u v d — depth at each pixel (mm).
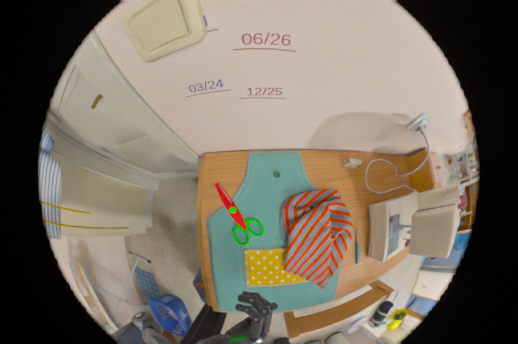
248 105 188
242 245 280
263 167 330
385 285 182
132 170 732
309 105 185
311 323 172
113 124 252
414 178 289
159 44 57
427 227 80
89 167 309
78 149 201
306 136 284
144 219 894
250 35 78
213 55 98
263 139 298
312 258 258
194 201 1068
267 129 258
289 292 240
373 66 82
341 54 86
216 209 303
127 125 291
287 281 250
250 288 246
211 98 165
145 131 191
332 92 150
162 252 919
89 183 330
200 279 669
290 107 193
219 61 107
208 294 253
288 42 86
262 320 96
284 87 152
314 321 177
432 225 67
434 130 120
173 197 1074
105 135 282
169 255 917
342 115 199
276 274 257
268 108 197
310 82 139
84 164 263
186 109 178
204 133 257
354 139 282
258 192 314
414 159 287
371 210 277
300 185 317
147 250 908
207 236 285
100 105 147
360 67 93
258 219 297
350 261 257
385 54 55
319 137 286
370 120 195
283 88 154
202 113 195
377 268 235
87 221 258
